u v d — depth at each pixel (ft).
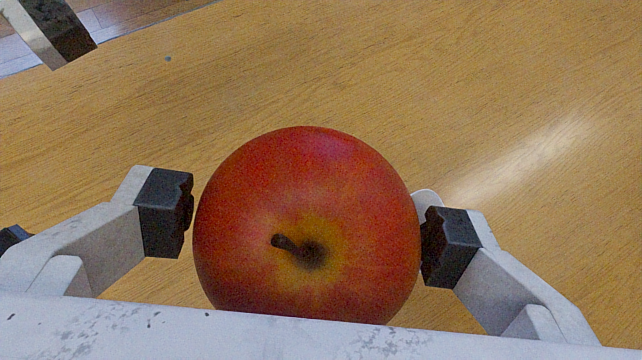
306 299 0.309
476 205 1.611
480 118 1.725
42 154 1.402
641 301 1.611
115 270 0.300
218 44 1.623
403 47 1.761
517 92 1.792
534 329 0.263
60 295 0.220
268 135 0.342
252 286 0.306
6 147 1.389
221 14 1.663
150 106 1.509
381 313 0.324
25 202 1.351
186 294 1.353
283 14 1.710
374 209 0.310
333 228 0.306
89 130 1.450
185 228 0.354
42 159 1.397
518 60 1.841
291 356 0.190
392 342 0.208
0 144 1.389
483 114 1.732
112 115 1.477
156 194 0.305
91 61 1.520
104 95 1.493
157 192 0.306
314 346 0.197
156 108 1.511
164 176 0.323
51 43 0.338
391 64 1.727
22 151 1.394
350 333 0.208
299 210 0.303
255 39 1.656
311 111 1.608
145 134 1.478
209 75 1.581
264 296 0.307
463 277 0.344
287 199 0.304
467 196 1.615
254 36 1.659
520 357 0.214
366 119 1.637
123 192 0.299
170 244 0.319
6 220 1.328
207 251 0.317
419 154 1.632
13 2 0.326
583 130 1.792
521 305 0.299
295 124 1.582
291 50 1.669
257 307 0.309
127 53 1.552
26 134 1.411
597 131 1.803
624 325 1.571
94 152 1.431
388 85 1.697
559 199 1.678
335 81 1.662
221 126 1.532
